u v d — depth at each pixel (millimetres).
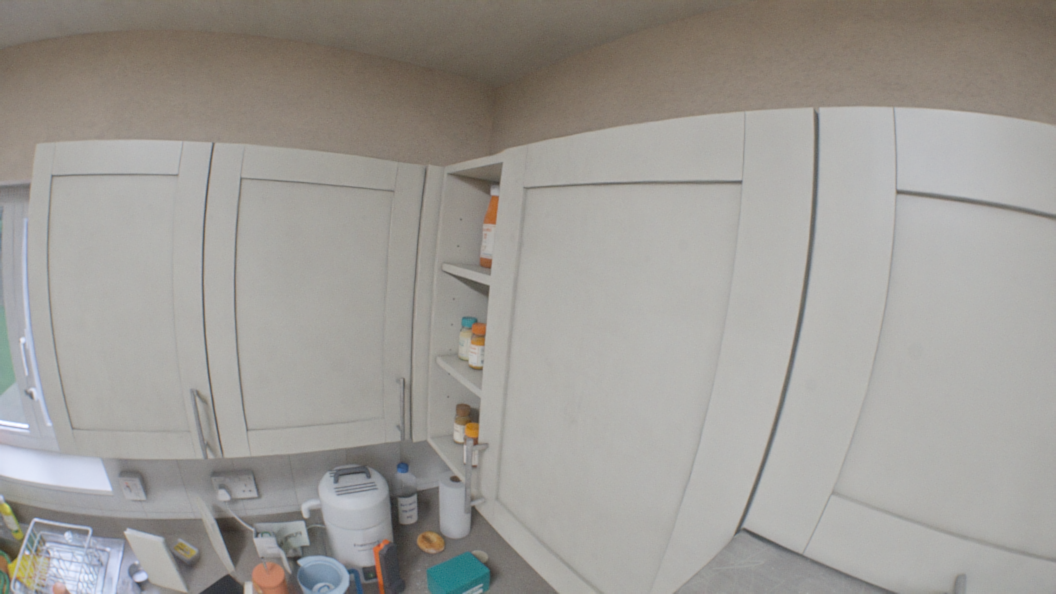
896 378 224
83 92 454
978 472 150
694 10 666
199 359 620
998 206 152
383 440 922
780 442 295
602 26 809
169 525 738
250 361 703
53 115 391
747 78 611
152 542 526
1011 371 141
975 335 171
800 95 534
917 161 202
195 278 600
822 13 470
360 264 839
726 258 355
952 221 187
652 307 425
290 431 767
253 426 715
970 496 151
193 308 604
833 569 232
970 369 172
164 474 749
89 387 436
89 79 456
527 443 604
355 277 836
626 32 821
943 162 184
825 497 253
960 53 288
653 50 778
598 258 491
